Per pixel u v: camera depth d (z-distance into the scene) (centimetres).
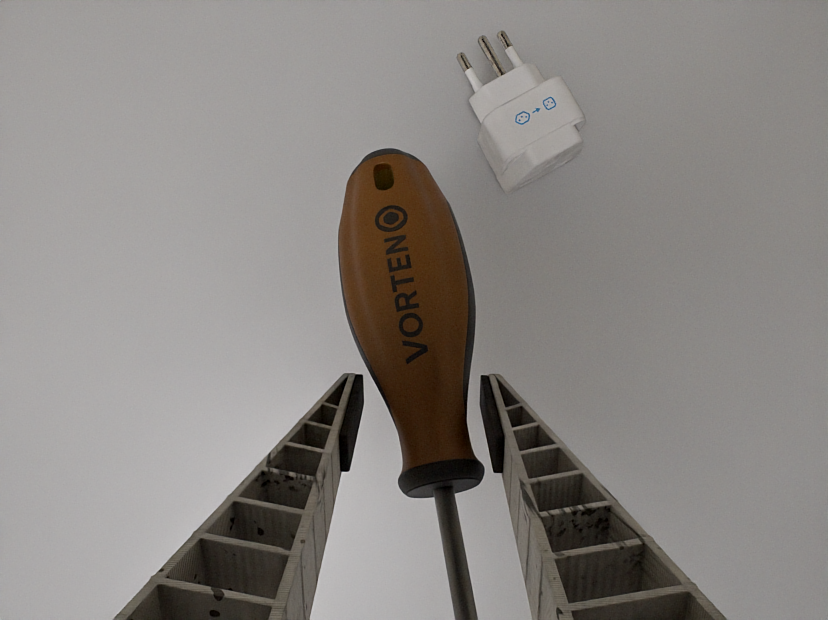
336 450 11.9
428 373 13.4
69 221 26.6
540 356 25.9
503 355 25.9
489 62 24.2
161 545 25.9
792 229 25.9
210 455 26.0
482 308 26.0
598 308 25.9
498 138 23.1
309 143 26.5
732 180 26.1
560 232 26.1
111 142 26.7
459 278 14.4
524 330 26.0
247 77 26.7
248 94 26.7
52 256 26.5
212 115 26.7
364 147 26.5
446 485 12.8
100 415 26.2
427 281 13.9
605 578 8.6
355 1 26.8
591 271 26.0
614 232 26.1
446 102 26.5
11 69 27.0
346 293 14.8
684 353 25.8
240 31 26.8
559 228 26.1
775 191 26.0
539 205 26.2
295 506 10.6
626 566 8.7
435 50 26.6
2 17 27.1
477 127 26.4
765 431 25.6
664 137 26.2
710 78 26.3
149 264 26.4
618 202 26.1
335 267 26.3
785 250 25.9
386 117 26.5
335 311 26.2
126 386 26.2
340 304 26.2
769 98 26.2
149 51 26.9
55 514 26.0
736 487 25.5
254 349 26.2
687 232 26.0
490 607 25.5
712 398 25.7
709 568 25.4
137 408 26.2
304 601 8.7
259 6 26.9
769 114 26.2
